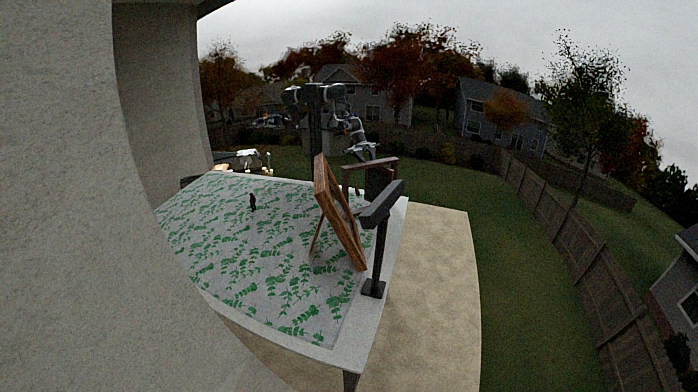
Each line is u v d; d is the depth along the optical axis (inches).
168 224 34.47
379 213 16.12
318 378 37.09
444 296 53.80
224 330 14.79
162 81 66.52
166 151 82.57
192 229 33.40
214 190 45.17
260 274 26.20
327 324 20.78
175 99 78.11
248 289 24.10
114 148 5.64
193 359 11.02
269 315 21.36
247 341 43.34
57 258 3.15
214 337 13.55
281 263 27.90
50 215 2.89
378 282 23.31
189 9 58.62
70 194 3.78
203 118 100.46
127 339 6.21
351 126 33.95
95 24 2.29
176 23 57.01
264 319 20.87
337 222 22.12
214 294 22.90
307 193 42.67
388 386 35.00
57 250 3.18
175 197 43.41
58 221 3.27
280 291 24.18
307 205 39.20
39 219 2.38
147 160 72.59
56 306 2.72
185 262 26.83
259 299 23.03
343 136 37.33
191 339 11.15
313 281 25.58
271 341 18.92
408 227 79.46
